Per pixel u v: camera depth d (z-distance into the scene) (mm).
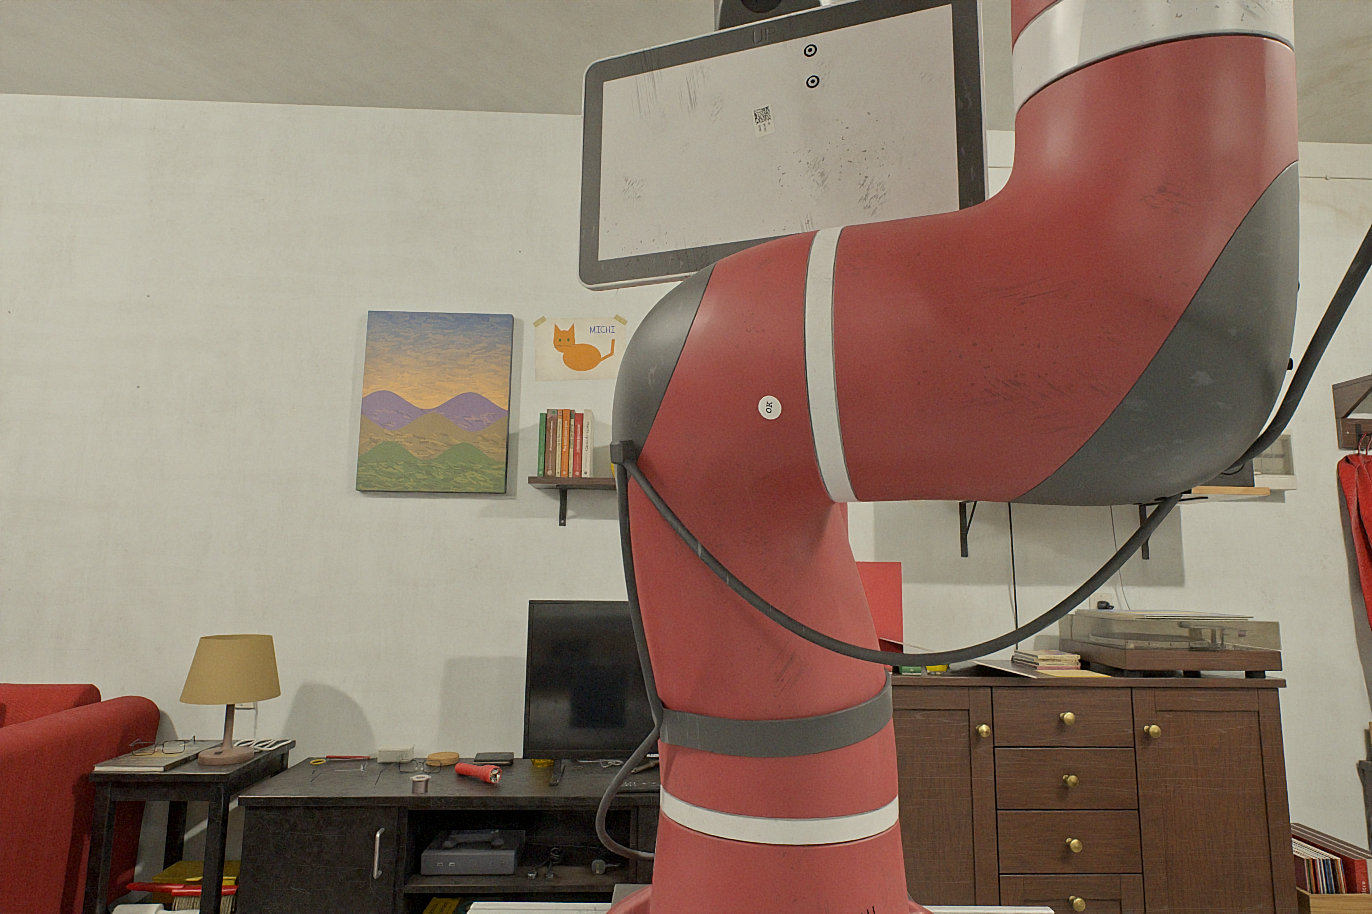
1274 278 302
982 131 446
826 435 346
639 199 517
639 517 423
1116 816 2081
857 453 347
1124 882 2059
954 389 321
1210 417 304
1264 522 2630
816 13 490
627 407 407
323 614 2453
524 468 2544
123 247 2583
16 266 2559
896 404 330
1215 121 299
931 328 322
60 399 2507
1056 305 308
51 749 1926
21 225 2578
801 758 402
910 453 341
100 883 1970
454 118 2697
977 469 338
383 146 2671
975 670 2234
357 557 2481
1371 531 2570
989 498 361
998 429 323
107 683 2397
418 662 2446
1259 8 302
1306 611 2595
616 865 2100
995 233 329
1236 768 2118
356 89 2588
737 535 398
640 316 2630
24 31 2324
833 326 337
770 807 398
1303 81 2484
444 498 2519
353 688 2427
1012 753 2091
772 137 489
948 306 321
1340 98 2570
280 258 2602
